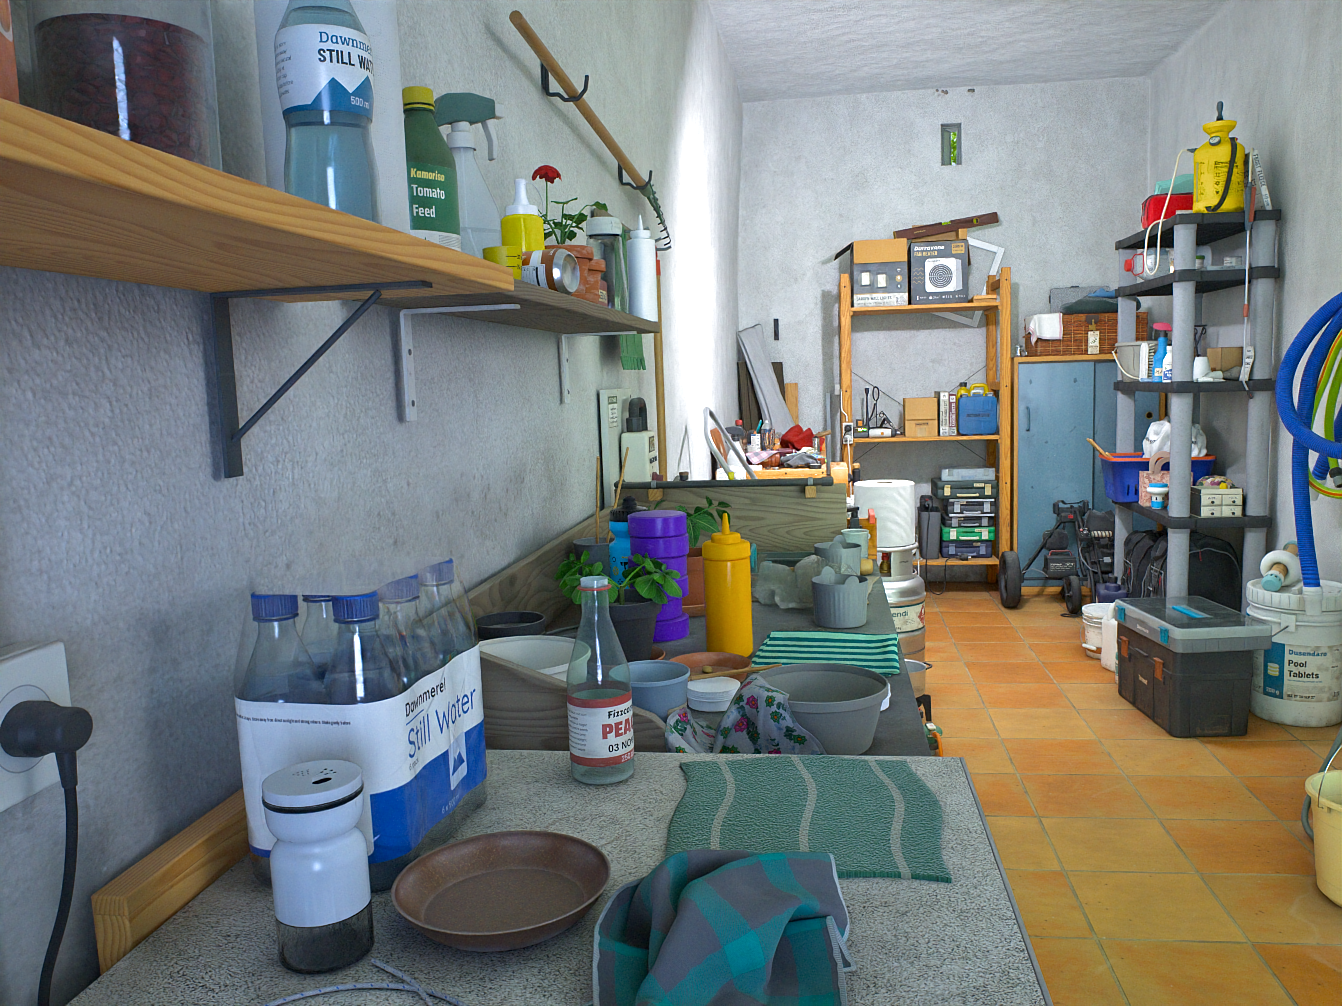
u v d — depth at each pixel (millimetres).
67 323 683
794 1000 590
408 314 1213
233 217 484
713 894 609
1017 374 5623
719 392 4977
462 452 1435
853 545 1998
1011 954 632
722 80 4939
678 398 3578
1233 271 4090
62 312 679
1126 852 2673
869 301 5633
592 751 917
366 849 657
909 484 3903
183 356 809
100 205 439
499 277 881
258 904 726
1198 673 3437
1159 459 4698
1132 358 4747
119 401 732
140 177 415
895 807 849
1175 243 4133
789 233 6084
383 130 815
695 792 892
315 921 628
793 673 1186
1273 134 4148
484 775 881
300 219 544
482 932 631
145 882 691
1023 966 618
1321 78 3737
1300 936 2242
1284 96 4033
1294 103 3946
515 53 1716
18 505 639
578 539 1879
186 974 639
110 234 518
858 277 5624
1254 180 4102
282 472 957
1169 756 3316
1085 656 4501
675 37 3455
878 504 3886
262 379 923
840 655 1456
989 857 760
